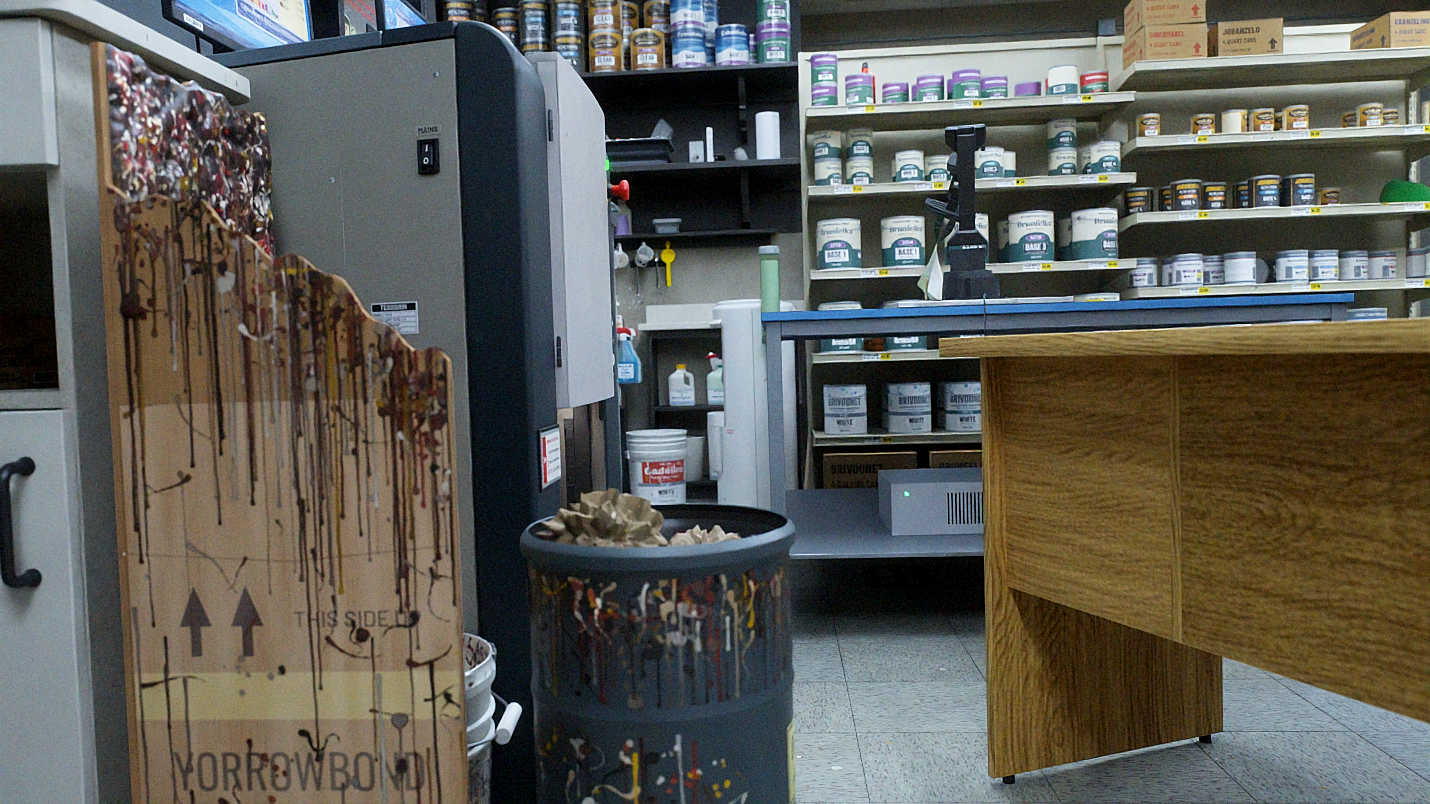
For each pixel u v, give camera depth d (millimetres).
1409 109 4132
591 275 1736
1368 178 4176
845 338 3705
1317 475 1162
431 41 1407
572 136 1620
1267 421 1221
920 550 2554
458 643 1048
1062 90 3883
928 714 2061
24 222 1471
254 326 1048
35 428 1093
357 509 1049
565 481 1991
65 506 1094
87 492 1124
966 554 2525
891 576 3304
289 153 1484
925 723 2012
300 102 1474
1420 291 4108
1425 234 6356
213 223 1047
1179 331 1234
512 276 1401
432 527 1044
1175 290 3846
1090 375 1500
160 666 1072
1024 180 3867
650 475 4864
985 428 1690
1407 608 1072
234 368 1052
